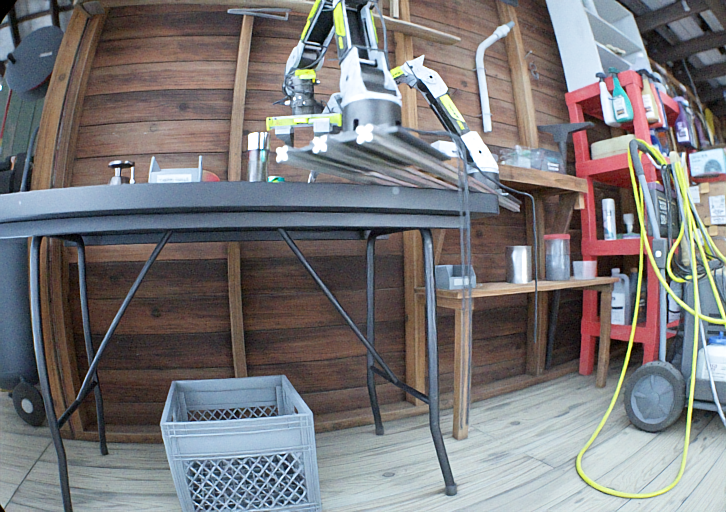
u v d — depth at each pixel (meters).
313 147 0.559
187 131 1.238
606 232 1.695
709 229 1.321
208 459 0.716
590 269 1.743
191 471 0.928
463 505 0.826
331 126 0.941
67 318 1.030
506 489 0.874
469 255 0.536
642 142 1.191
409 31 1.383
